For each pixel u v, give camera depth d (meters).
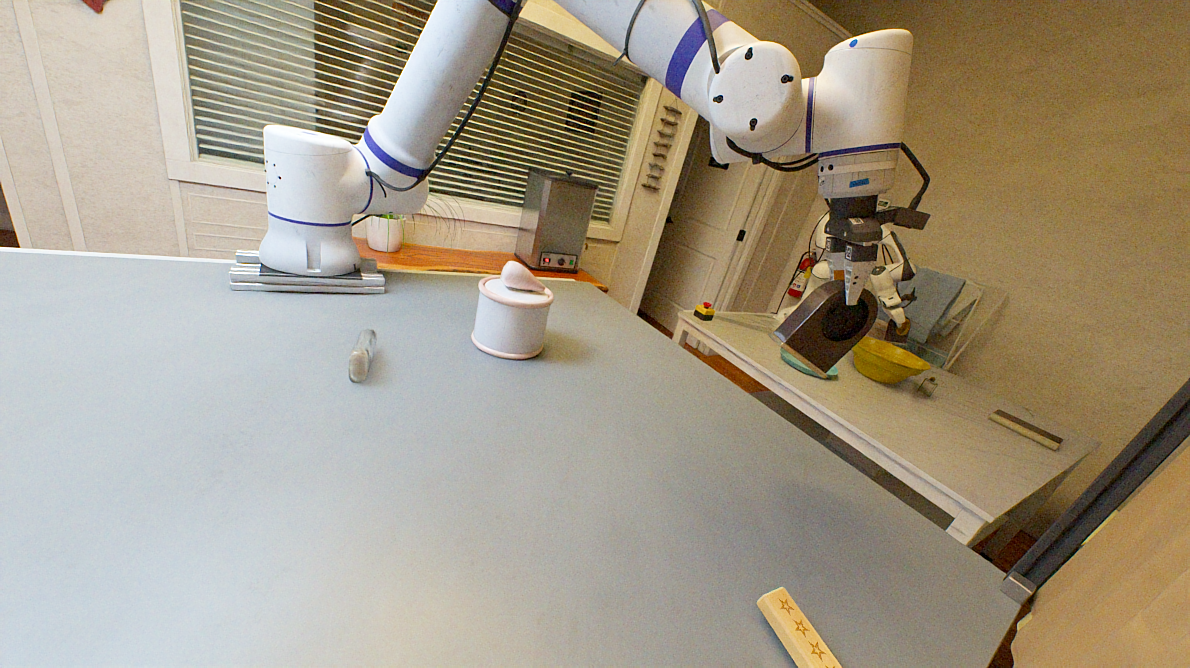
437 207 2.047
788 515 0.651
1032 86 2.363
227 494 0.460
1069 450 1.633
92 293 0.740
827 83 0.561
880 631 0.502
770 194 3.131
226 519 0.435
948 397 1.864
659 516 0.584
